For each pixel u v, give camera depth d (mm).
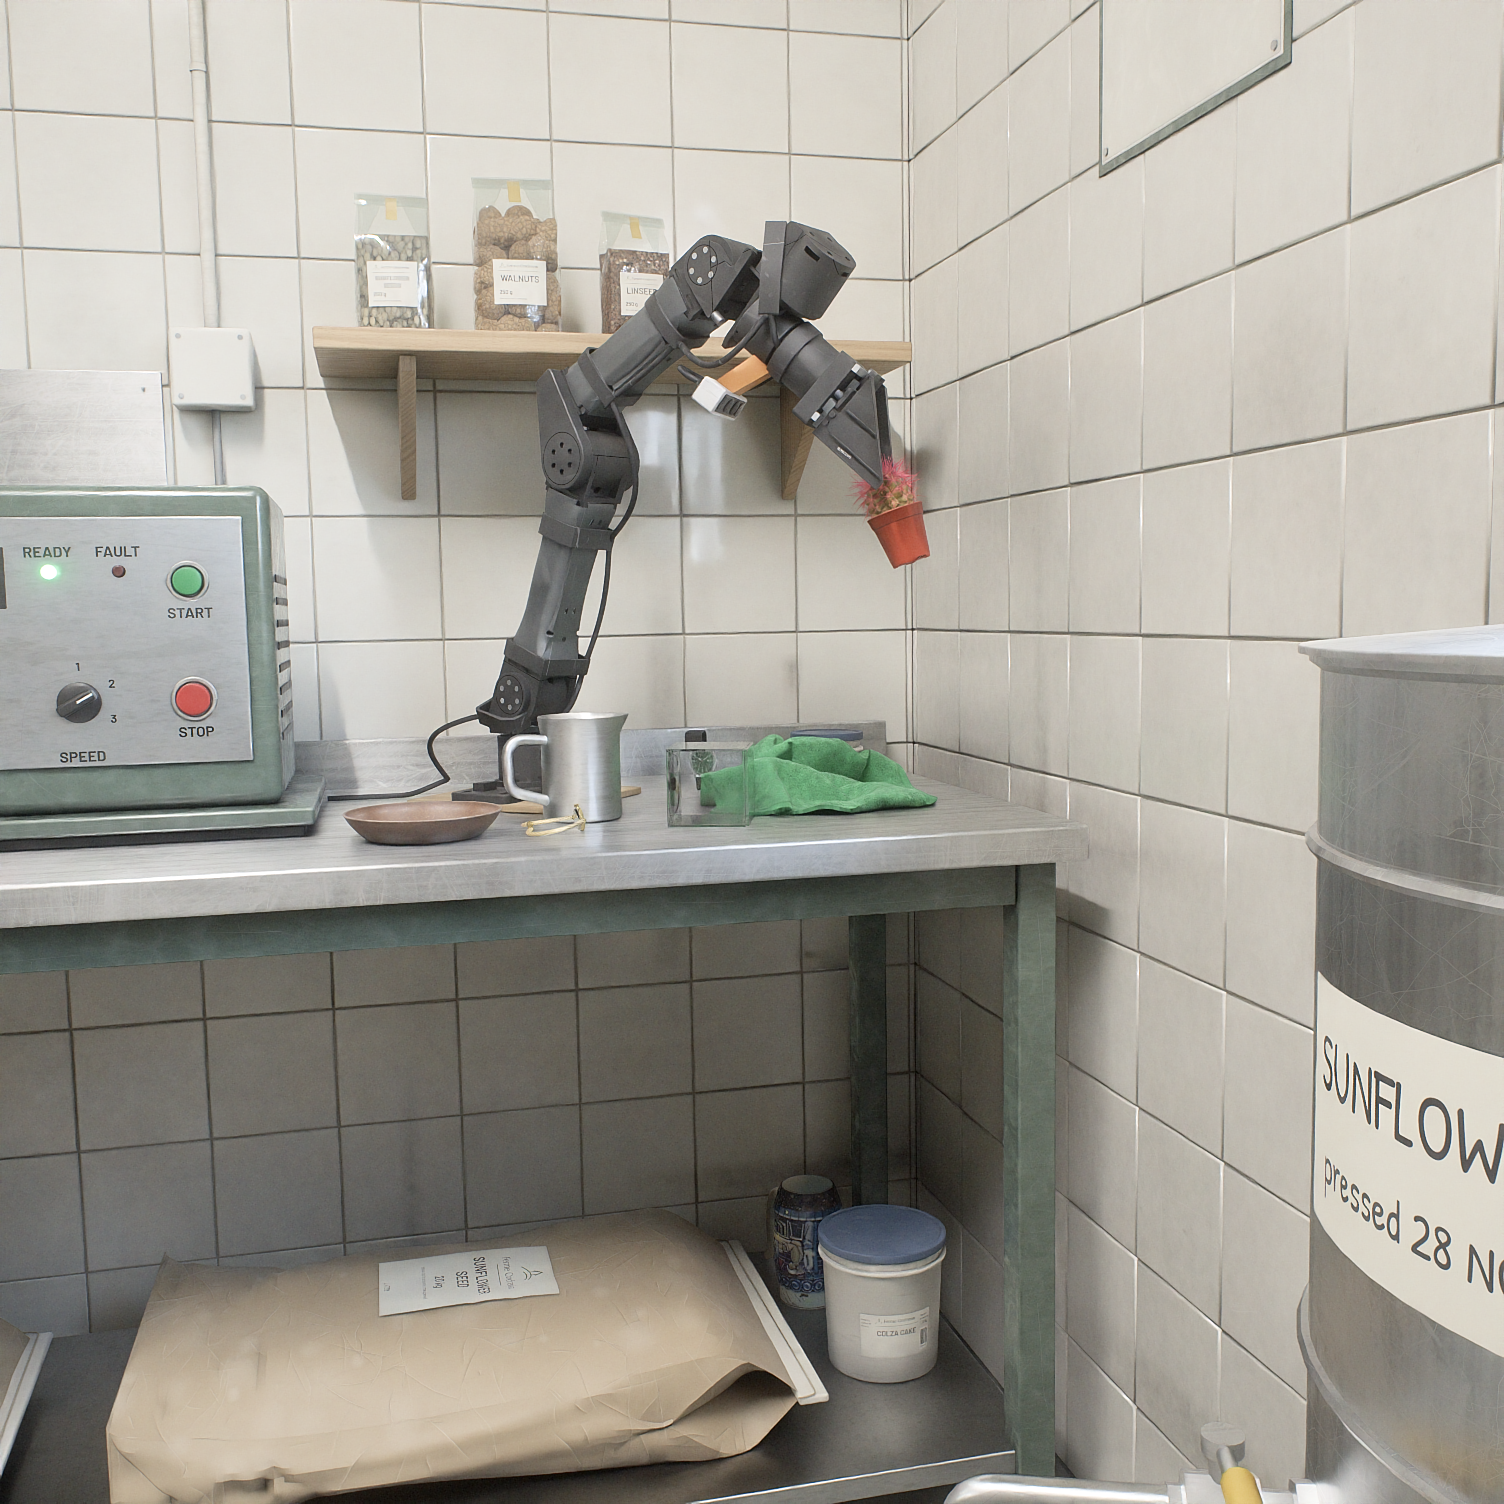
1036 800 1667
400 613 1867
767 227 1376
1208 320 1288
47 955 1251
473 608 1888
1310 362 1151
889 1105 2085
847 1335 1663
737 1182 2041
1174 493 1354
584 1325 1546
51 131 1725
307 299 1808
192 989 1847
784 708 1997
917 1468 1494
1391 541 1068
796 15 1918
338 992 1890
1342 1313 523
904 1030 2081
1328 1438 538
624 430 1530
